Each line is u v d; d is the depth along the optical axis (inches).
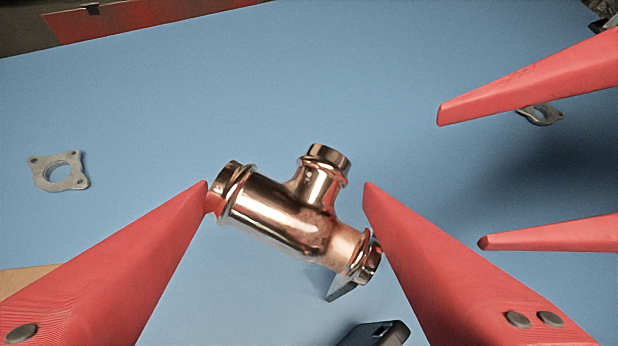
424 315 3.68
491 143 22.51
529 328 2.53
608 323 17.70
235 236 17.52
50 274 3.01
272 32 25.03
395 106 23.04
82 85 20.81
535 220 20.12
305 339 15.65
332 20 26.47
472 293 2.96
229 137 20.30
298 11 26.50
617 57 5.23
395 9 28.08
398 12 27.94
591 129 24.23
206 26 24.50
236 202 5.65
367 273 5.78
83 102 20.24
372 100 23.05
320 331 15.88
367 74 24.16
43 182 17.01
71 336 2.43
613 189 21.91
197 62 22.79
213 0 43.34
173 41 23.43
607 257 19.53
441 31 27.44
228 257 16.98
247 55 23.64
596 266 19.17
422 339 16.25
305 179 6.03
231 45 23.91
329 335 15.85
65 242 16.39
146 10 40.72
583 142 23.55
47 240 16.34
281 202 5.73
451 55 26.20
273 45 24.40
